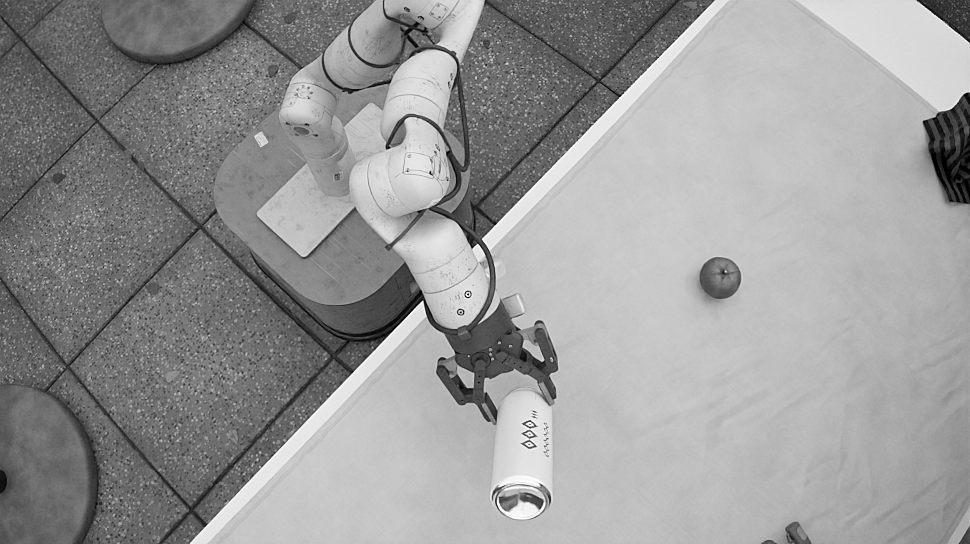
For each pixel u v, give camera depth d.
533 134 1.911
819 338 1.005
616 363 0.998
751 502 0.935
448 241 0.771
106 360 1.730
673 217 1.064
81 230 1.840
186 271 1.801
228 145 1.911
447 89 0.826
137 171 1.892
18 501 1.533
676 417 0.973
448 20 0.913
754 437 0.963
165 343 1.743
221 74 1.983
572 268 1.041
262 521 0.934
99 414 1.688
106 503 1.620
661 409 0.977
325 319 1.640
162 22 1.958
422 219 0.806
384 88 1.615
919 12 1.191
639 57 1.985
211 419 1.685
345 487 0.949
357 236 1.506
